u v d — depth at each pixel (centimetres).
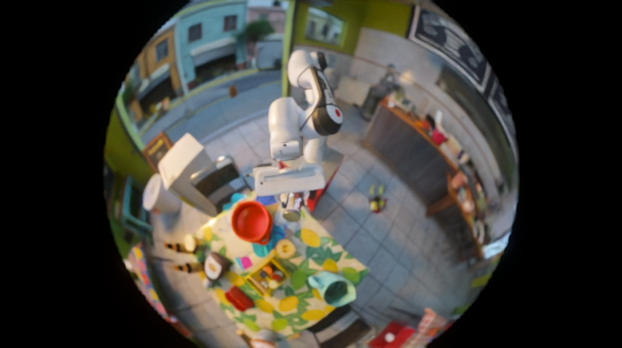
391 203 154.7
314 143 74.8
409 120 126.9
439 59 81.5
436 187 129.6
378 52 201.9
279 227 56.5
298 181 32.8
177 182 50.9
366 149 215.9
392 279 89.1
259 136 201.5
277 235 54.0
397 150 167.9
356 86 281.6
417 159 144.3
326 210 140.8
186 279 50.2
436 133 102.8
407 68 176.5
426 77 150.2
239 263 41.7
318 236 56.3
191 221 100.0
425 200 155.7
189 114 221.9
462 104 98.8
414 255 105.9
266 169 31.4
